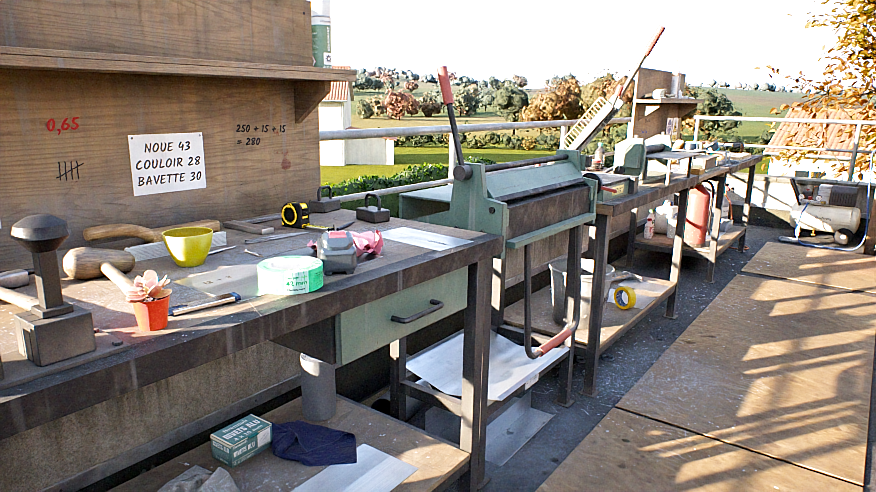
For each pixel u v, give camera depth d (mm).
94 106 1391
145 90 1479
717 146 4007
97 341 859
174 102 1544
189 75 1502
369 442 1762
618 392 2553
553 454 2098
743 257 4828
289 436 1739
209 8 1581
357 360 2397
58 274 797
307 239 1526
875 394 2576
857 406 2451
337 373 2314
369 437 1788
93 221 1429
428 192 1996
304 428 1813
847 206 5310
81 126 1375
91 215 1423
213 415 1877
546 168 2062
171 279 1178
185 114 1573
